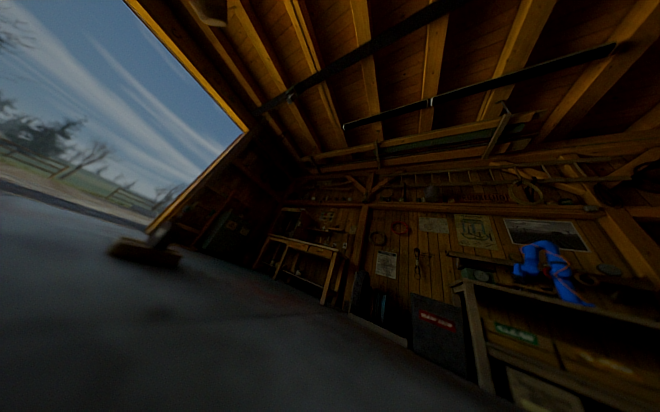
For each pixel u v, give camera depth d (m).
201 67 2.860
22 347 0.311
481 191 2.482
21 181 2.968
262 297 1.334
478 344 1.257
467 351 1.570
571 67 1.799
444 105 2.512
